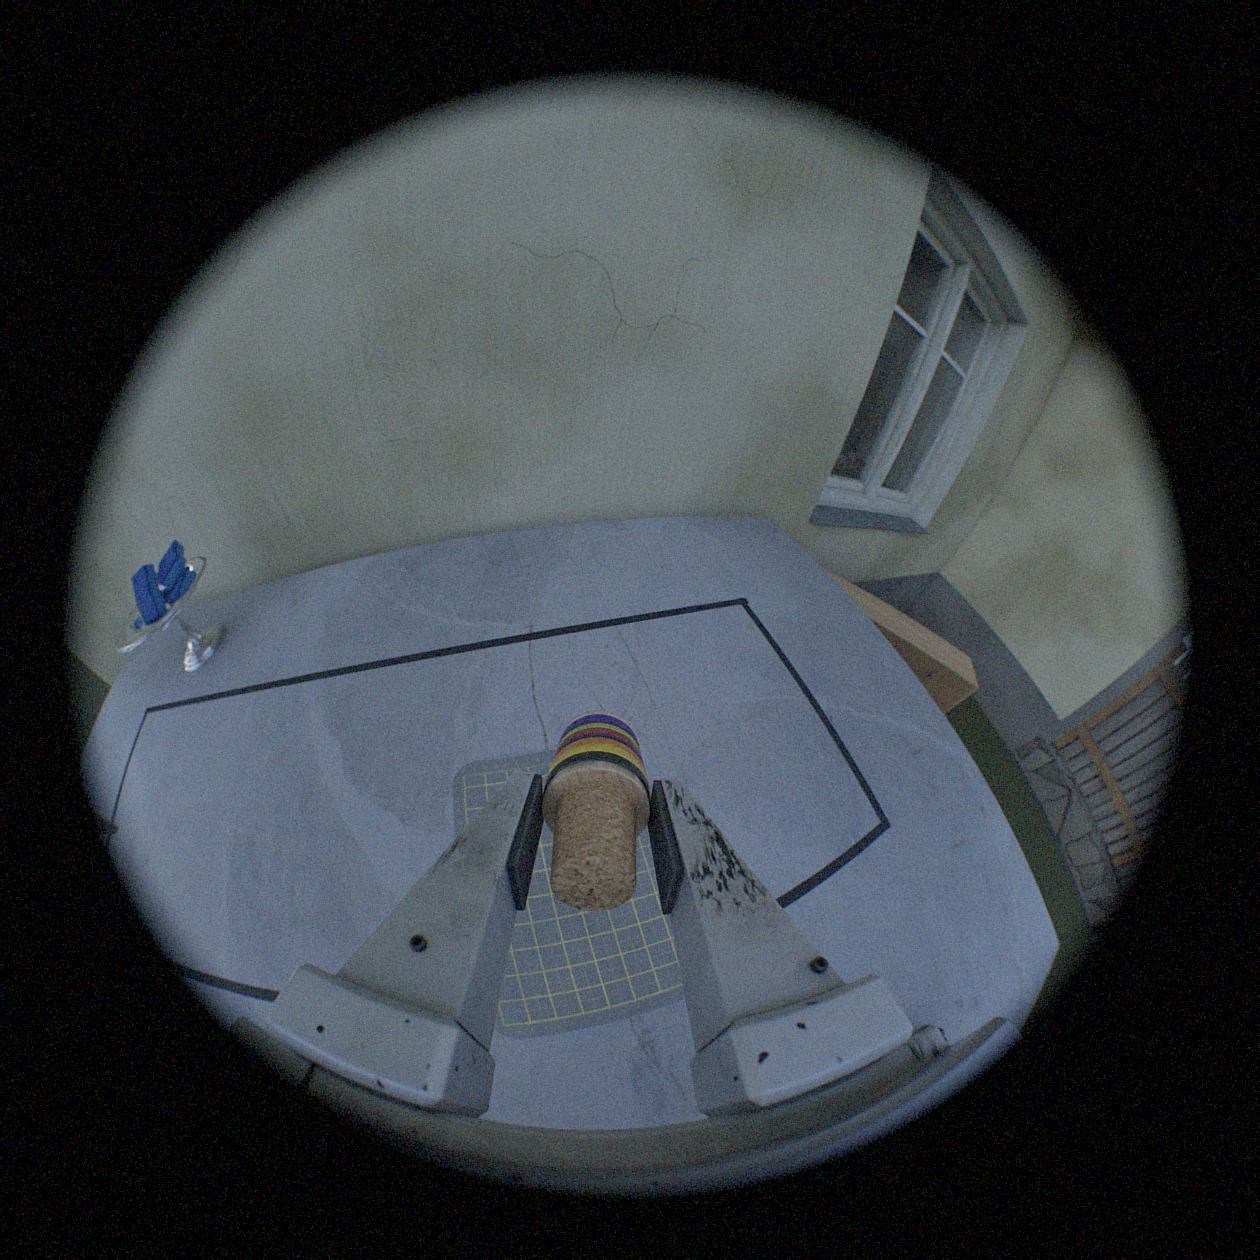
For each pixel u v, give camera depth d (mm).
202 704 266
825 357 560
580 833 61
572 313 410
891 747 395
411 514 602
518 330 408
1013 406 731
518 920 227
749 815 325
